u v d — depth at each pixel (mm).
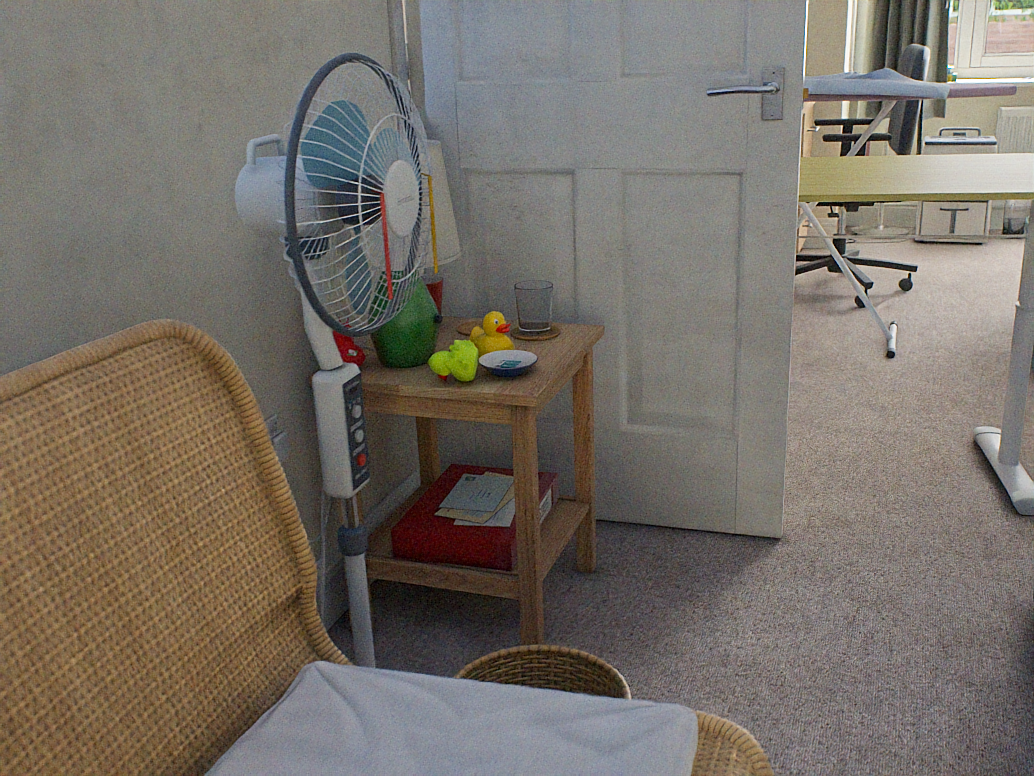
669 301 2344
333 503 2186
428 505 2165
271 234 1508
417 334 1951
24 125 1350
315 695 1181
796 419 3151
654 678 1967
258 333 1881
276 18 1858
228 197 1767
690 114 2195
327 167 1386
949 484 2693
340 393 1554
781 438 2366
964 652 2005
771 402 2345
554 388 2006
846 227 5748
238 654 1209
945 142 5112
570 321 2436
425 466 2394
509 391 1837
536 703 1139
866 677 1944
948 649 2016
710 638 2083
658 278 2334
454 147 2371
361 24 2142
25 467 992
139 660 1078
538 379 1891
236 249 1800
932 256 5035
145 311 1595
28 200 1366
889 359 3636
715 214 2250
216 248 1747
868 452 2902
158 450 1145
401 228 1450
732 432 2407
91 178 1468
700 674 1973
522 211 2377
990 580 2246
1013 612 2127
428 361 1890
